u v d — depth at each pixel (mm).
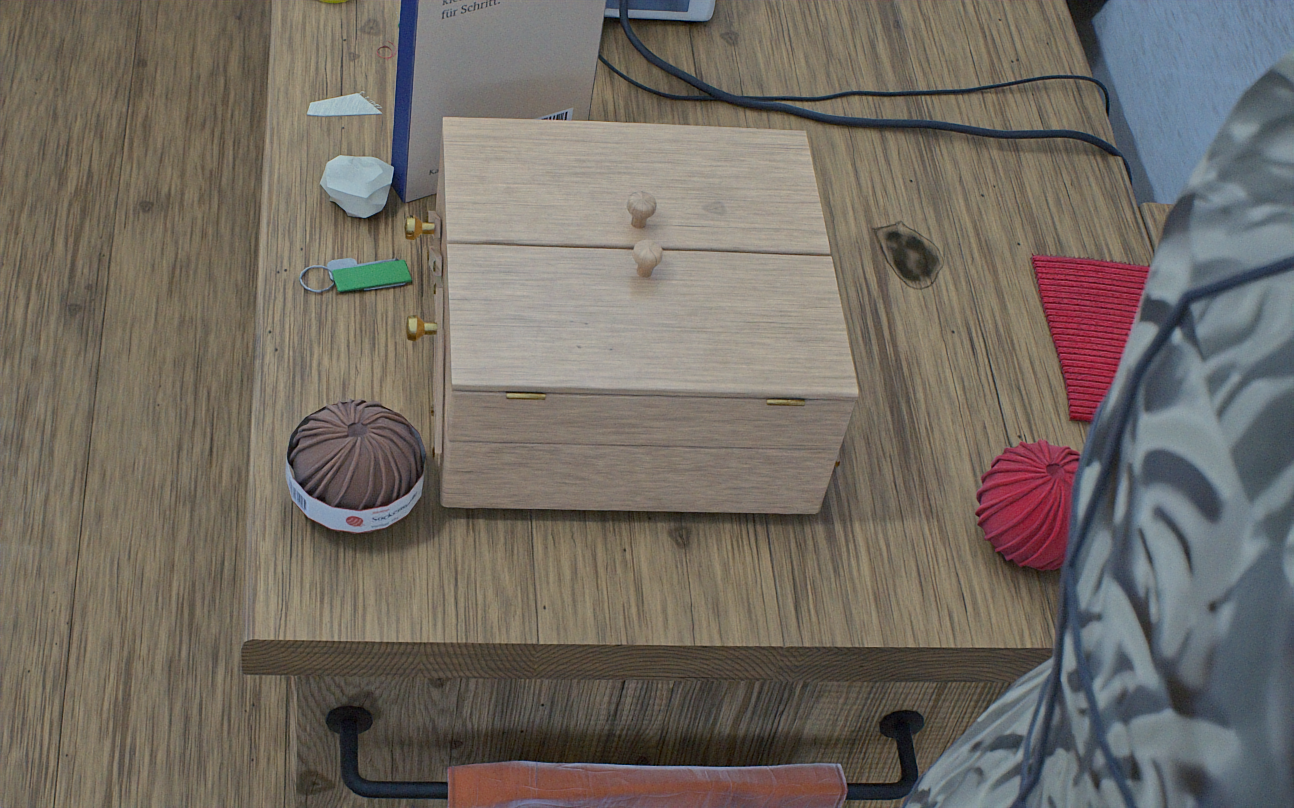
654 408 1273
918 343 1481
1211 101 1606
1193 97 1641
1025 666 1337
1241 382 578
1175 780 619
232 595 2220
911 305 1505
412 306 1470
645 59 1658
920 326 1492
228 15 2822
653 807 1370
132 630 2183
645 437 1294
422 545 1339
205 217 2573
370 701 1380
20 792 2052
